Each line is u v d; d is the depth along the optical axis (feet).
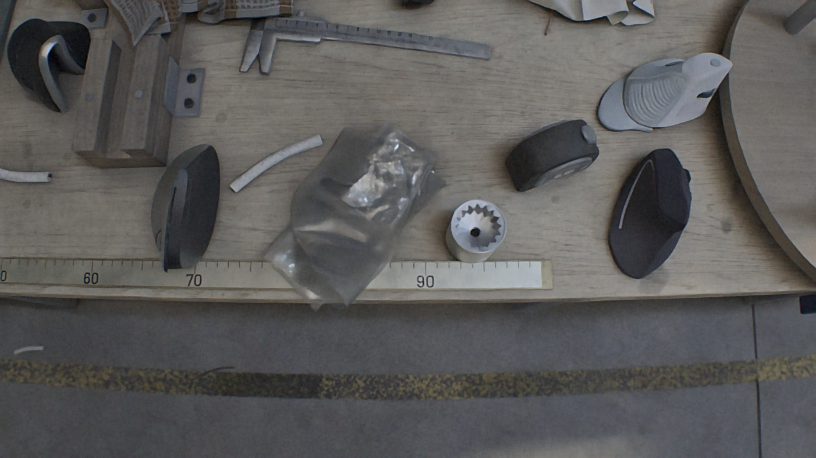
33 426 4.232
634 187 1.586
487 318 4.477
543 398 4.345
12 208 1.610
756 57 1.579
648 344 4.437
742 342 4.439
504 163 1.651
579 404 4.334
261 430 4.273
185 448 4.230
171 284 1.561
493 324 4.467
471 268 1.579
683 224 1.364
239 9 1.678
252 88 1.696
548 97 1.698
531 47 1.735
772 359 4.405
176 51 1.681
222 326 4.442
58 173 1.635
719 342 4.439
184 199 1.401
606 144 1.668
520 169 1.528
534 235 1.607
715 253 1.600
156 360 4.375
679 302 4.511
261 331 4.438
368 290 1.565
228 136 1.662
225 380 4.351
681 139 1.676
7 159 1.644
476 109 1.687
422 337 4.441
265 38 1.709
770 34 1.598
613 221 1.589
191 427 4.267
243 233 1.600
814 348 4.425
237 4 1.677
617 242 1.571
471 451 4.255
